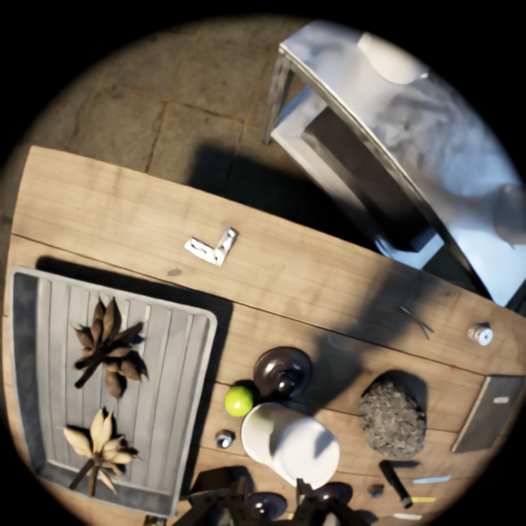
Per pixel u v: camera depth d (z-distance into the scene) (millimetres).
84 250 369
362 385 455
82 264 374
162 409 438
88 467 380
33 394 405
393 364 449
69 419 433
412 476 527
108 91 968
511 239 578
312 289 406
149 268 383
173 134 1037
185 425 442
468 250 602
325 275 402
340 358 439
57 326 391
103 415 422
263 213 375
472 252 604
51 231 359
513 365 477
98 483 458
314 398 454
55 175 340
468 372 468
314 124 839
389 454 401
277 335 421
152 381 424
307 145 947
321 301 412
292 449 260
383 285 413
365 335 431
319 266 398
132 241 372
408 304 423
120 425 441
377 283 411
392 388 398
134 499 454
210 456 471
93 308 389
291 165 1099
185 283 391
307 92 899
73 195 350
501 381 469
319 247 392
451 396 479
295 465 254
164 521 480
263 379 429
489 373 474
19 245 359
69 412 430
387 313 425
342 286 408
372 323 427
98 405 427
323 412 462
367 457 498
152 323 400
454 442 509
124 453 433
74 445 414
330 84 496
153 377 422
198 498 426
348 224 1175
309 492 199
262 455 294
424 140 533
